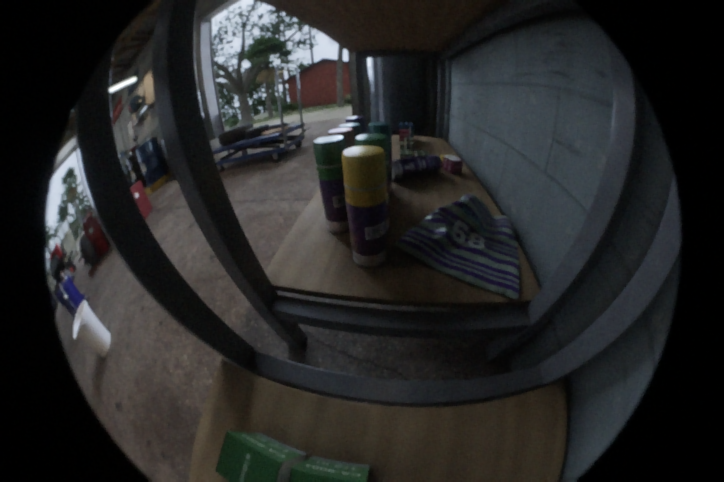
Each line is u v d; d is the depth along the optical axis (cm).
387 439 16.2
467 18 28.7
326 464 11.8
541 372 19.0
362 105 114.9
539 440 9.2
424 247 39.4
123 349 31.2
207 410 16.3
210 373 38.4
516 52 25.4
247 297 32.0
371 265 37.9
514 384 19.4
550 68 16.8
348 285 35.4
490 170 60.6
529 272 33.1
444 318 30.7
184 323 15.1
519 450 9.7
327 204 42.2
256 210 105.0
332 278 36.8
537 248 35.0
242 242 26.5
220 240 22.4
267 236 85.6
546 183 30.6
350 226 34.1
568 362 13.7
